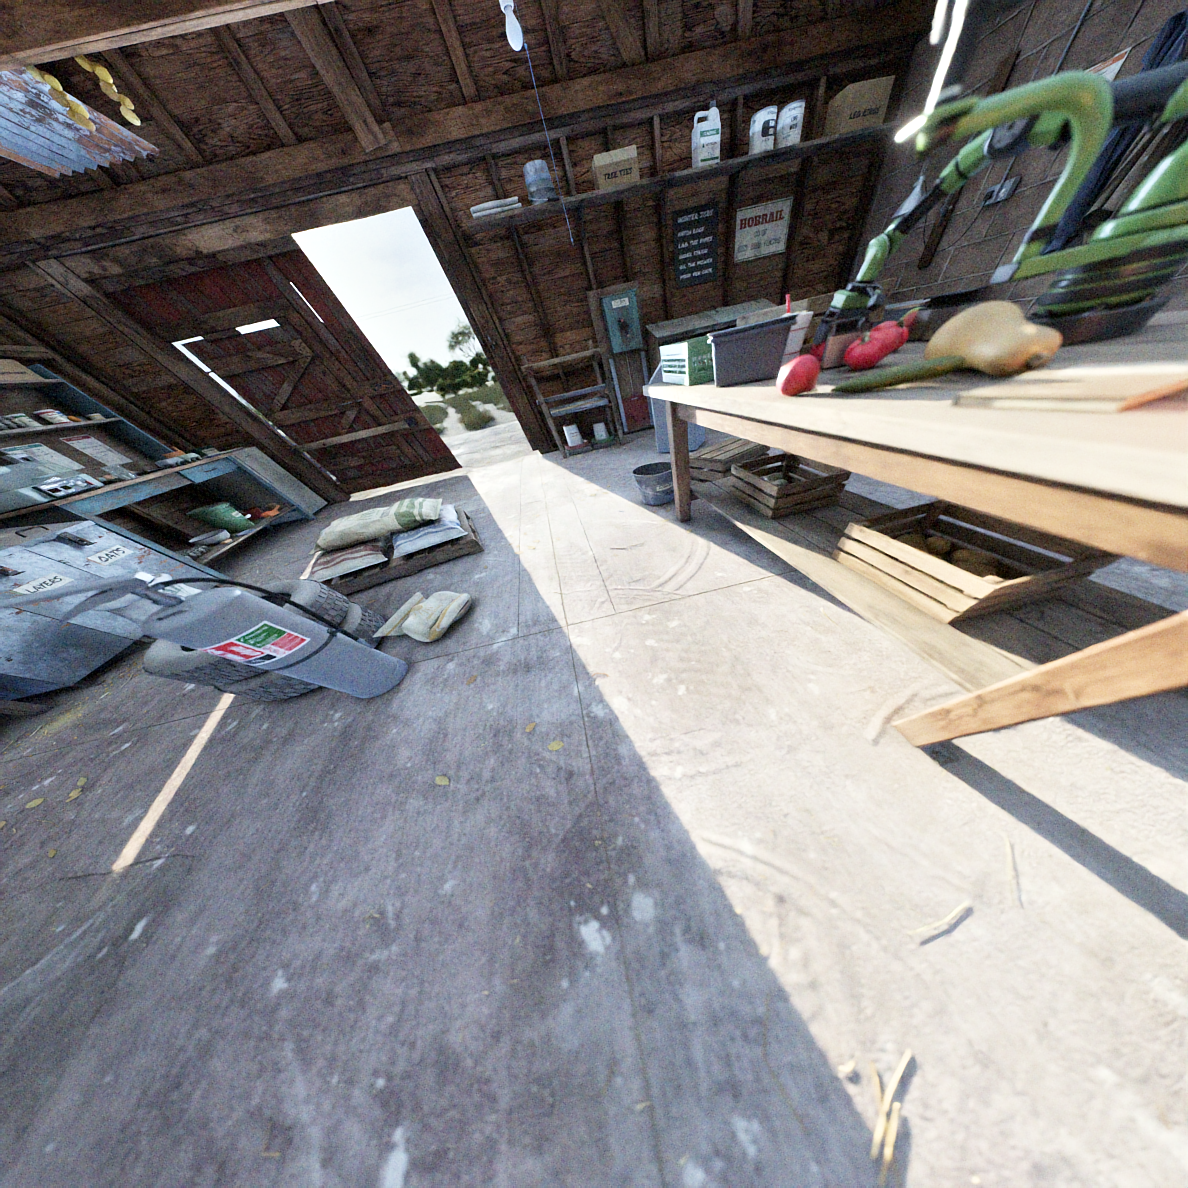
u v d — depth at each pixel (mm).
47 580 1514
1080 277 484
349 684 1021
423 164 2004
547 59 1848
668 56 1914
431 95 1866
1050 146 467
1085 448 266
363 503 3419
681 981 501
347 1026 528
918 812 606
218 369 2647
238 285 2325
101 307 2205
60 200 1900
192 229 2038
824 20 1917
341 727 1034
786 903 545
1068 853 530
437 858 694
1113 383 320
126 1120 495
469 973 550
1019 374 444
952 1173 359
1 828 971
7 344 2170
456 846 706
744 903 555
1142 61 1338
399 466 3583
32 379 2019
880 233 2561
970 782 627
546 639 1183
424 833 739
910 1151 372
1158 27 1366
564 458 3309
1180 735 624
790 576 1206
